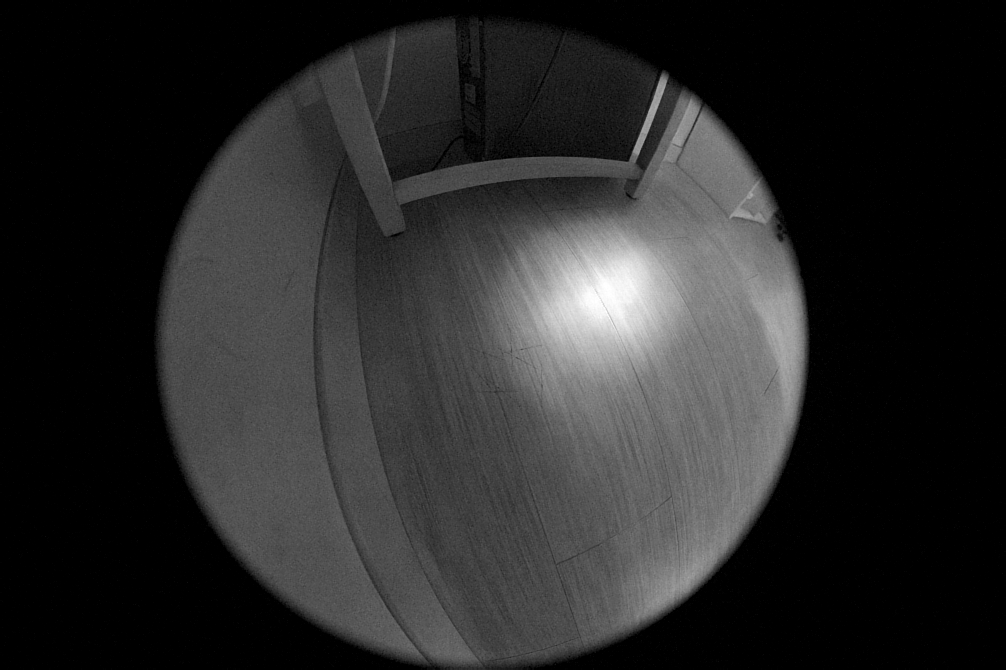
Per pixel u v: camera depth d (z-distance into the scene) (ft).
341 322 0.814
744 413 0.757
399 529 0.646
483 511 0.719
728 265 1.155
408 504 0.726
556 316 0.983
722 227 1.357
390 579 0.419
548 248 1.120
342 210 1.002
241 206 0.307
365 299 1.034
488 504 0.729
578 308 0.996
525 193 1.296
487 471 0.774
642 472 0.733
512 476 0.765
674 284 1.055
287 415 0.421
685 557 0.516
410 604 0.403
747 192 0.992
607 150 1.162
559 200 1.275
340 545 0.373
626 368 0.894
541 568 0.615
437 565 0.629
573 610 0.502
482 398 0.870
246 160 0.275
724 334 0.939
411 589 0.467
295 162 0.549
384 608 0.329
